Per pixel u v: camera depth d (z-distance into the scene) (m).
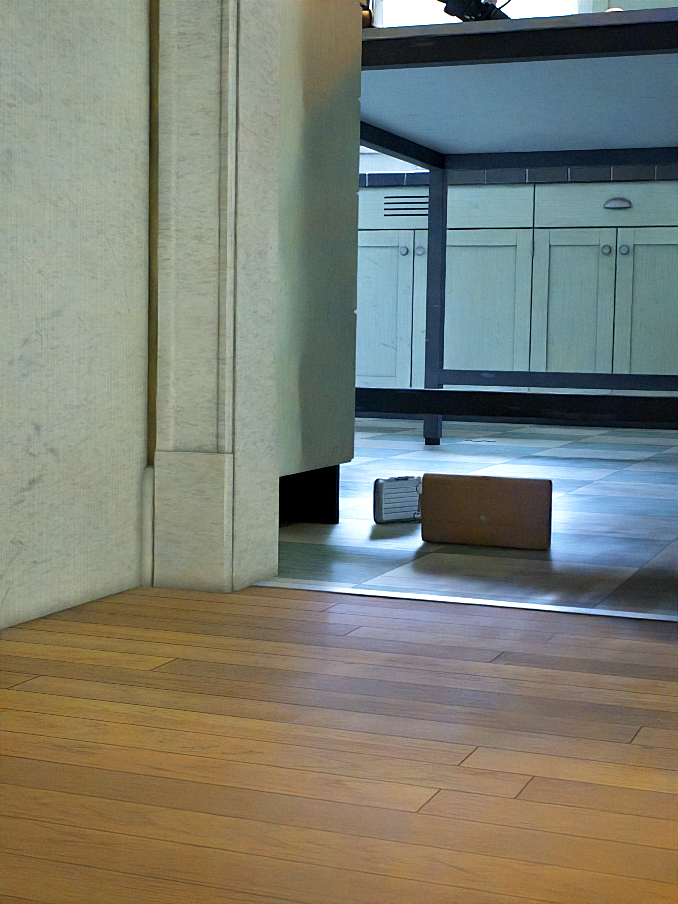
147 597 1.739
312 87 2.260
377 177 5.411
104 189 1.692
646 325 5.121
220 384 1.763
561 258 5.214
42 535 1.602
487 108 3.337
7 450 1.532
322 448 2.366
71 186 1.626
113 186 1.711
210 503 1.768
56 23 1.584
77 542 1.671
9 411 1.532
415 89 3.097
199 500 1.774
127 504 1.775
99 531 1.716
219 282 1.756
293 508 2.463
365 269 5.485
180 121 1.757
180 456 1.779
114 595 1.748
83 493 1.678
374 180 5.416
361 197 5.463
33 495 1.582
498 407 2.548
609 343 5.164
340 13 2.355
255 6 1.772
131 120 1.744
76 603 1.675
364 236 5.469
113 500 1.743
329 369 2.379
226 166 1.741
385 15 6.159
